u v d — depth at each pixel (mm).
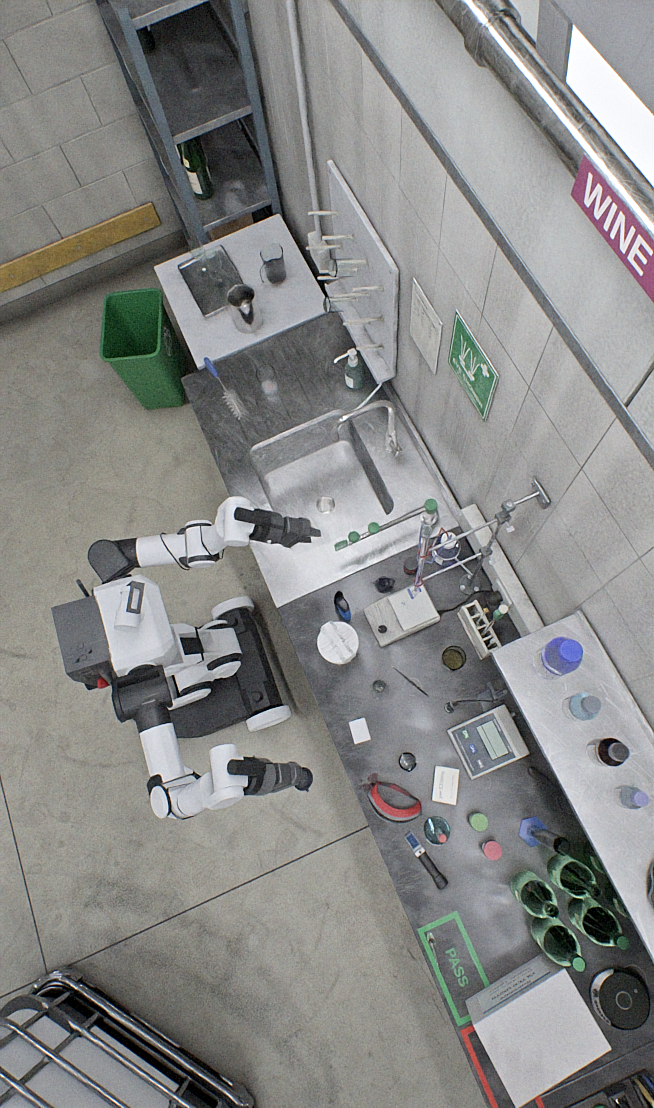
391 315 1861
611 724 1437
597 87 252
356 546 2156
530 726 1455
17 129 2869
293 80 1875
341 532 2432
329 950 2585
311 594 2120
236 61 2338
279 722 2859
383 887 2635
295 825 2743
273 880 2686
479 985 1733
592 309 967
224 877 2709
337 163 1814
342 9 1346
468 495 1965
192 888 2709
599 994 1677
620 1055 1654
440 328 1579
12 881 2792
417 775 1913
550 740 1440
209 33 2400
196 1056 2519
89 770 2905
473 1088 2396
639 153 248
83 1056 2218
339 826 2724
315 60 1635
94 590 1800
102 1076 2171
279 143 2344
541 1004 1563
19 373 3632
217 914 2668
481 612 1952
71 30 2625
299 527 1719
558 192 926
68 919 2721
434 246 1421
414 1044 2457
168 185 3259
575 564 1423
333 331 2431
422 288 1598
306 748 2837
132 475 3353
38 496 3372
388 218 1616
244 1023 2537
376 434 2278
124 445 3414
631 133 246
